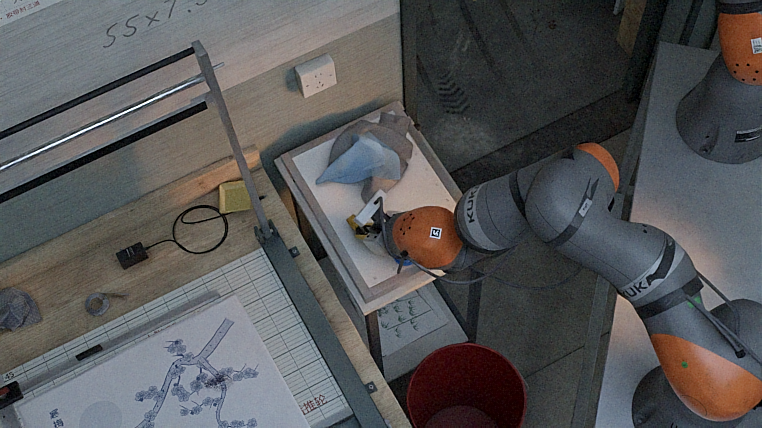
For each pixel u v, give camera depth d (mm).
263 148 2504
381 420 2179
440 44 3721
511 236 1907
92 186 2286
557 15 3762
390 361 2877
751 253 2315
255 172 2528
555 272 3261
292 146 2561
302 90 2339
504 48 3699
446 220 2046
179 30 2023
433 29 3756
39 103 1991
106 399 2238
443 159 3484
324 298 2355
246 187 2255
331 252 2389
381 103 2606
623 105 3557
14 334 2347
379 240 2226
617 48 3677
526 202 1788
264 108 2374
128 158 2270
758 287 2274
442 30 3752
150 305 2342
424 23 3772
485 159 3476
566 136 3506
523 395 2612
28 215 2255
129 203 2397
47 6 1803
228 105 2297
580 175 1752
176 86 1996
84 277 2410
